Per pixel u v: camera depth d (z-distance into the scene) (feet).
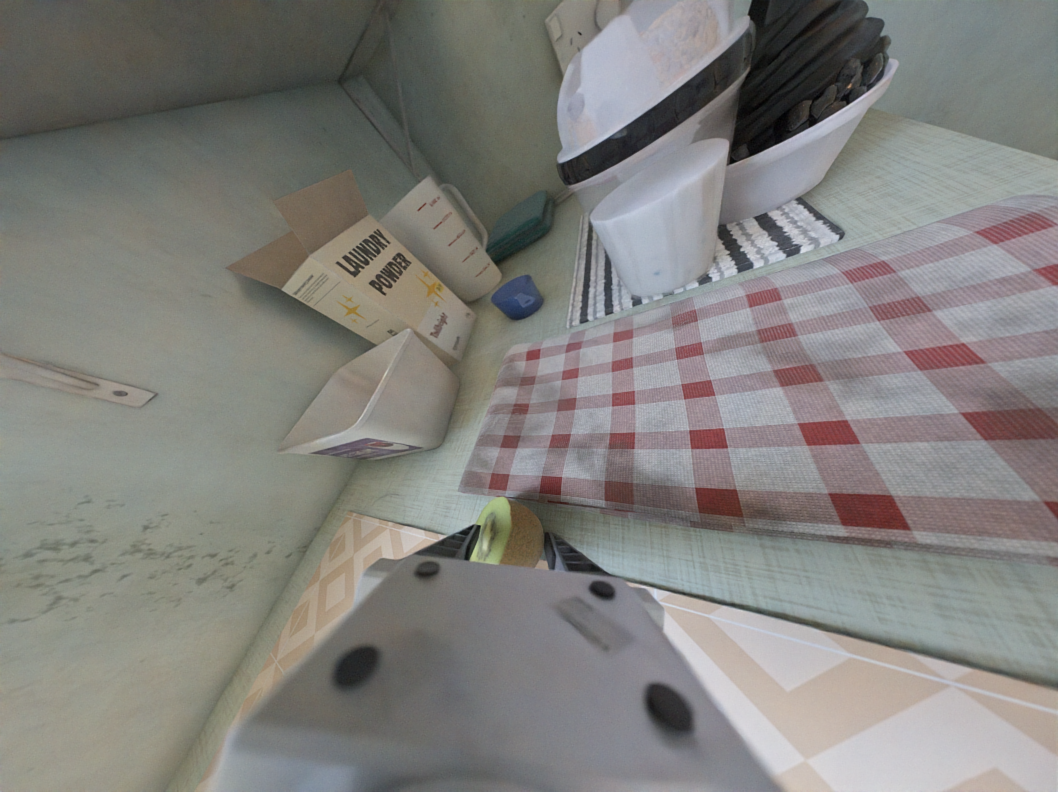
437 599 0.182
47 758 0.575
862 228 0.550
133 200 0.799
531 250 1.624
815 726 0.261
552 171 1.913
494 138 1.784
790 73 0.501
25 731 0.562
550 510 0.556
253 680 0.734
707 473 0.424
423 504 0.783
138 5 0.631
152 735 0.680
